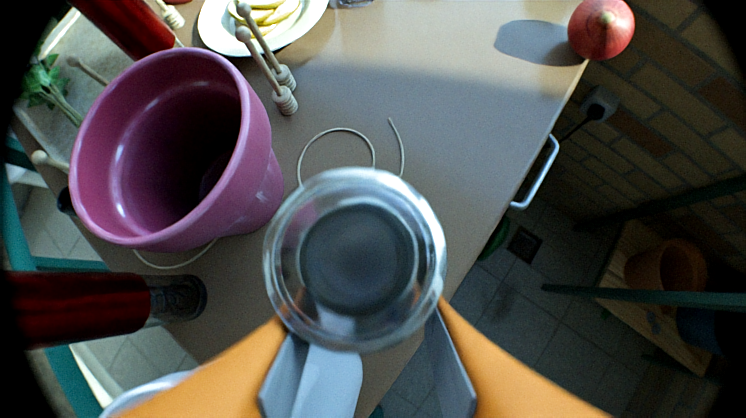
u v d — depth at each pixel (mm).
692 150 522
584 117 672
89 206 154
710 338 619
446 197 270
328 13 321
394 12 317
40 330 107
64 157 296
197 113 223
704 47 357
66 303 123
